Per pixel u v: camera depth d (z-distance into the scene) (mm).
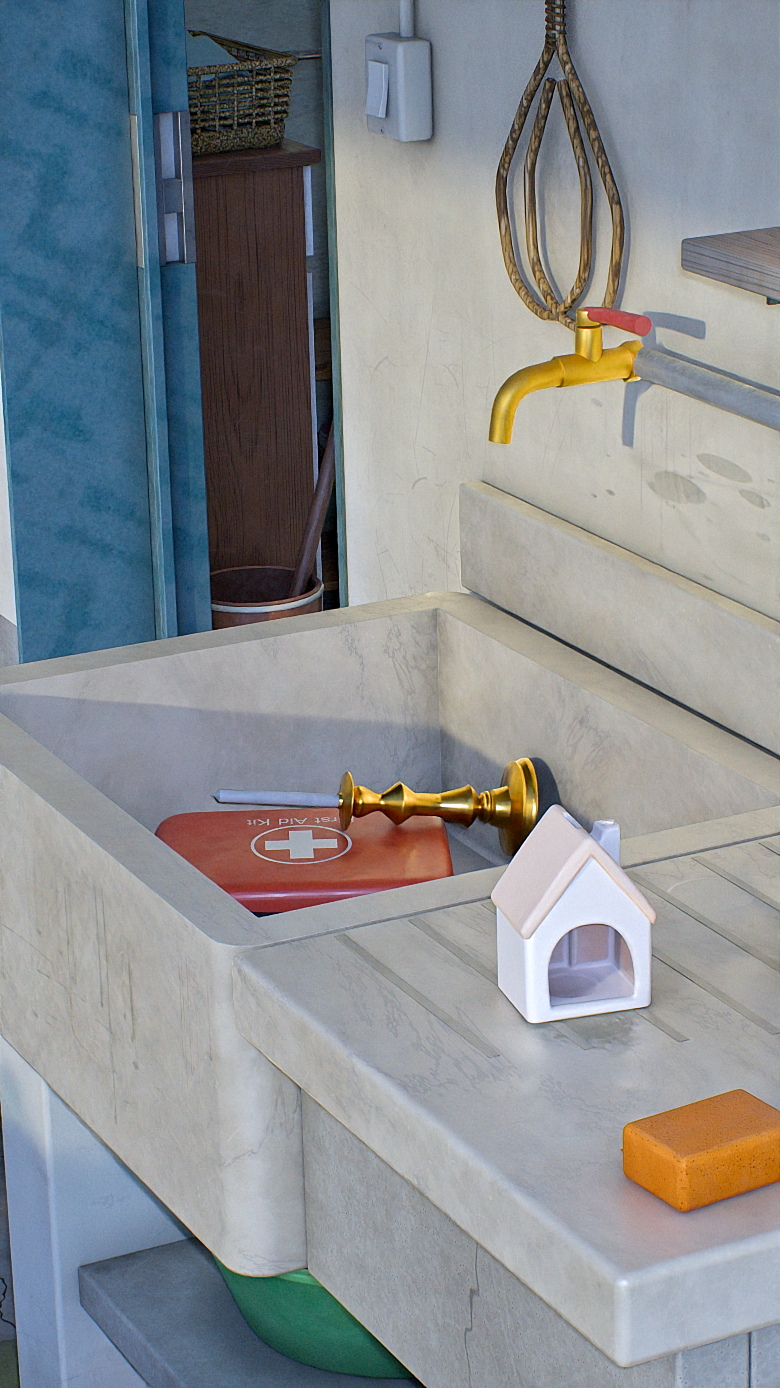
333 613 3056
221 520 4654
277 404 4644
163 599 4362
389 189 3170
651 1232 1931
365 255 3240
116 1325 2900
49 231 4184
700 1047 2164
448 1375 2237
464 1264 2184
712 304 2690
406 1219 2256
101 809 2599
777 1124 1976
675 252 2727
